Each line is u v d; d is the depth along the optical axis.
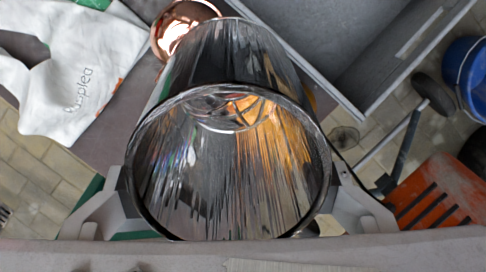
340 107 1.281
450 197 0.536
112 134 0.630
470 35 1.197
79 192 1.351
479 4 1.150
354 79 0.547
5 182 1.313
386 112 1.300
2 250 0.104
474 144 1.297
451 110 1.105
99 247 0.109
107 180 0.144
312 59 0.586
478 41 0.992
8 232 1.410
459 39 1.181
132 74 0.590
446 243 0.112
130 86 0.598
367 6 0.555
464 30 1.189
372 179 1.412
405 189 0.629
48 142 1.260
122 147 0.641
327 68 0.593
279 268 0.105
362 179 1.408
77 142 0.631
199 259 0.107
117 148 0.641
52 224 1.405
